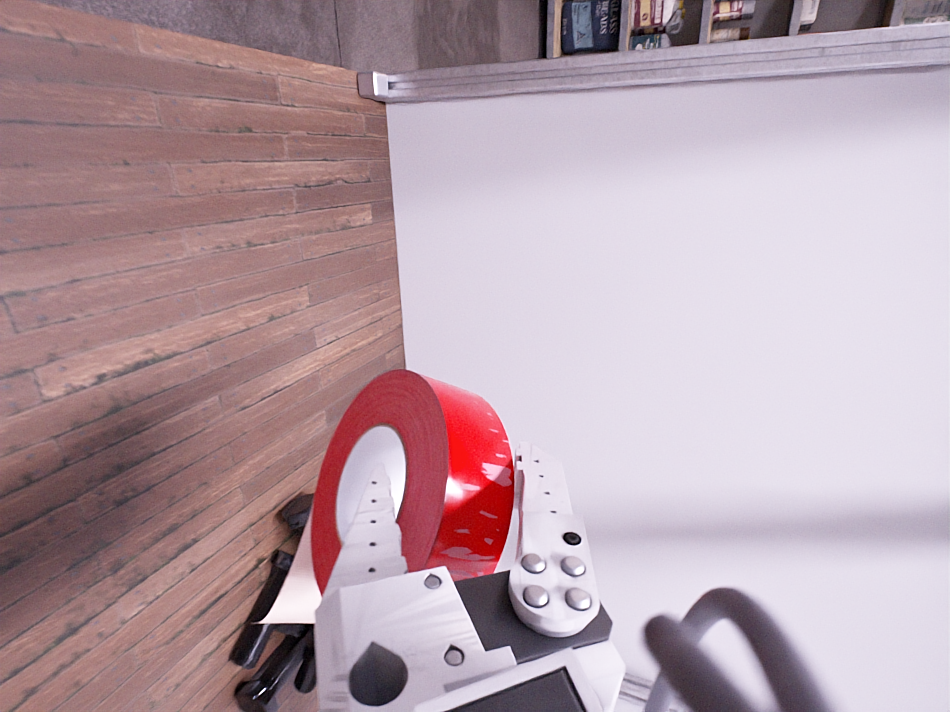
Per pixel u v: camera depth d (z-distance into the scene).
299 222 0.401
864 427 0.413
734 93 0.373
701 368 0.448
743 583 0.501
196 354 0.335
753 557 0.488
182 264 0.318
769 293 0.408
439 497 0.173
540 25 3.163
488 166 0.461
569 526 0.147
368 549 0.148
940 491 0.407
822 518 0.450
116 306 0.286
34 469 0.261
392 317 0.536
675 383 0.461
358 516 0.162
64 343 0.265
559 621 0.120
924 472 0.407
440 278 0.518
